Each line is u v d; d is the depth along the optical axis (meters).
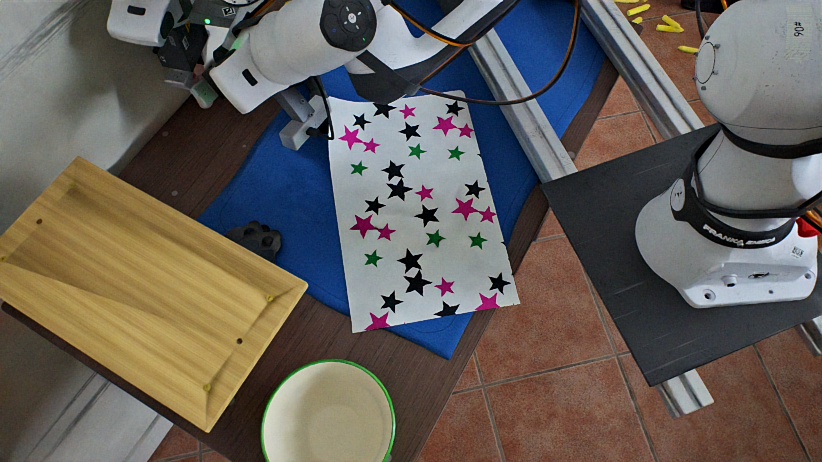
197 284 0.636
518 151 0.870
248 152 0.877
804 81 0.411
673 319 0.711
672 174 0.799
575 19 0.749
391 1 0.681
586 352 1.504
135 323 0.618
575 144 0.877
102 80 0.792
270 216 0.829
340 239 0.810
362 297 0.773
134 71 0.835
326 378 0.695
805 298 0.720
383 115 0.900
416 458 0.691
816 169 0.523
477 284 0.779
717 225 0.614
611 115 1.823
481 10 0.718
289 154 0.874
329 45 0.623
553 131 0.838
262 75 0.707
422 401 0.718
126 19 0.687
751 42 0.417
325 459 0.685
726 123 0.465
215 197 0.845
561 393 1.460
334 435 0.696
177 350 0.605
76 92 0.763
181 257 0.650
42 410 0.991
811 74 0.408
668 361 0.689
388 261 0.795
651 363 0.688
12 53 0.663
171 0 0.694
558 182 0.795
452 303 0.768
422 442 0.697
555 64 0.941
